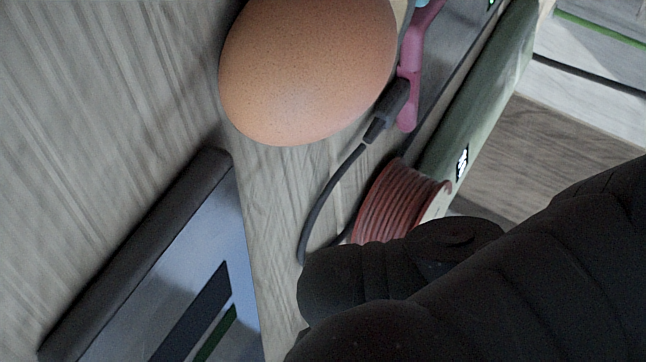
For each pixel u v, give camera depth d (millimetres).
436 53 439
